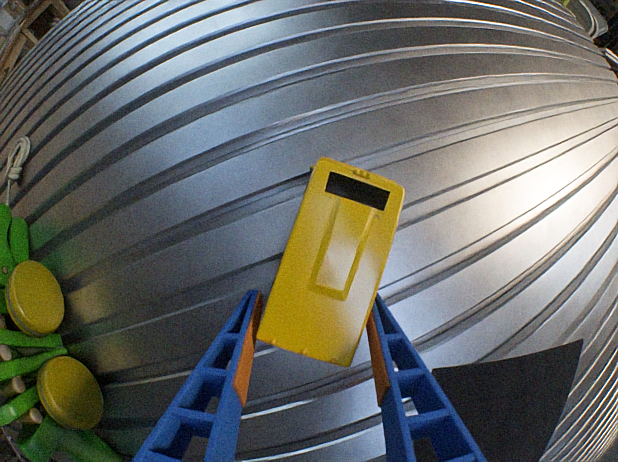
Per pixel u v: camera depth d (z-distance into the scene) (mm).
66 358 101
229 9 162
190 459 121
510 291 136
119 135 141
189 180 136
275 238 132
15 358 70
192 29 153
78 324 125
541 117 158
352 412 120
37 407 66
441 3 169
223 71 146
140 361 123
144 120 142
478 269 130
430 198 141
